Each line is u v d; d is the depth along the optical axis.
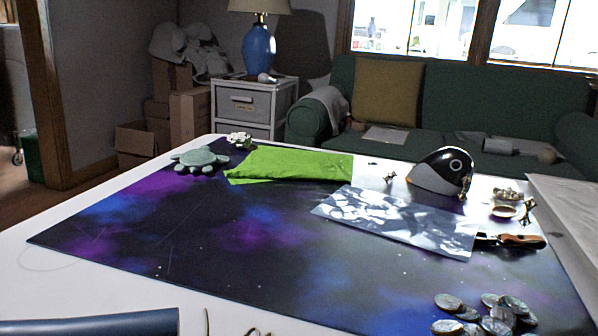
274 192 0.624
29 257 0.425
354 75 2.527
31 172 2.300
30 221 0.496
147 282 0.401
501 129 2.329
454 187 0.647
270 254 0.459
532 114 2.269
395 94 2.325
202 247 0.463
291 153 0.808
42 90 2.038
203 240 0.477
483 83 2.321
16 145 2.505
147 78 2.786
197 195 0.595
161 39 2.616
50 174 2.220
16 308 0.352
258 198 0.599
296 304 0.380
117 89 2.520
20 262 0.416
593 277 0.457
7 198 2.107
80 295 0.375
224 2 2.860
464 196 0.633
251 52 2.071
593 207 0.600
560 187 0.673
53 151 2.155
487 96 2.324
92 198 0.569
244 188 0.631
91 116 2.349
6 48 2.335
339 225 0.536
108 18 2.347
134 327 0.289
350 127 2.286
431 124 2.438
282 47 2.840
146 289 0.390
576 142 1.922
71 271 0.408
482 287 0.424
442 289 0.416
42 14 1.917
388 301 0.393
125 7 2.464
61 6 2.025
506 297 0.385
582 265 0.483
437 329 0.347
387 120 2.359
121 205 0.548
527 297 0.412
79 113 2.259
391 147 1.967
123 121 2.623
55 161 2.175
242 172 0.664
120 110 2.579
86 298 0.372
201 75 2.700
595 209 0.593
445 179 0.654
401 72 2.331
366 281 0.422
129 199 0.567
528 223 0.555
